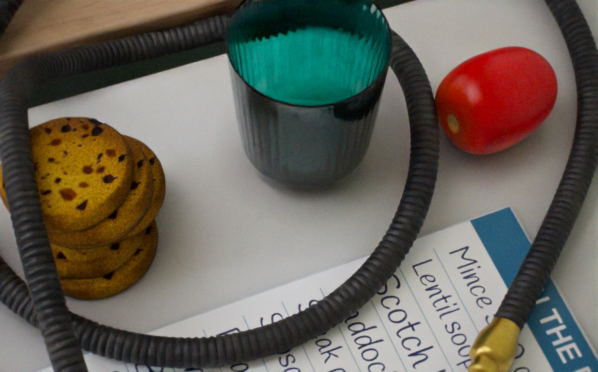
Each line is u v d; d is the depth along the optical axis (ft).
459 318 2.742
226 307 2.742
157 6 3.098
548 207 2.881
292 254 2.817
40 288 2.517
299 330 2.671
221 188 2.885
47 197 2.609
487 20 3.100
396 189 2.893
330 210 2.866
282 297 2.754
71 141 2.667
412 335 2.722
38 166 2.644
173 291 2.773
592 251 2.835
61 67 2.929
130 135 2.940
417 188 2.784
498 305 2.757
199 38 3.106
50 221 2.589
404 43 2.950
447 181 2.904
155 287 2.776
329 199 2.878
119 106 2.973
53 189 2.617
